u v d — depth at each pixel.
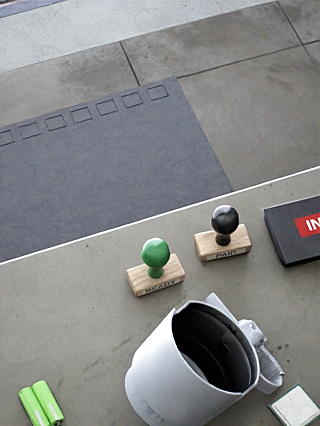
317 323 0.990
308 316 0.994
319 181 1.079
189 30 2.421
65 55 2.379
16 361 0.968
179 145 2.233
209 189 2.172
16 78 2.342
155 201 2.156
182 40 2.404
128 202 2.154
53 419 0.923
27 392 0.936
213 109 2.294
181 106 2.291
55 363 0.967
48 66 2.361
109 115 2.277
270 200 1.066
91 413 0.941
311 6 2.466
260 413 0.941
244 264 1.025
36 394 0.939
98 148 2.228
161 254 0.957
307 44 2.401
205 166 2.204
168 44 2.397
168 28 2.424
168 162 2.209
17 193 2.166
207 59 2.373
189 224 1.050
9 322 0.990
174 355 0.846
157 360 0.862
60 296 1.006
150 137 2.244
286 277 1.017
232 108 2.296
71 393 0.951
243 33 2.417
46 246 2.097
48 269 1.022
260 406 0.945
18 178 2.186
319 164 2.215
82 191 2.169
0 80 2.339
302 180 1.079
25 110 2.292
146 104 2.293
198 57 2.376
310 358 0.970
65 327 0.988
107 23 2.433
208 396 0.848
